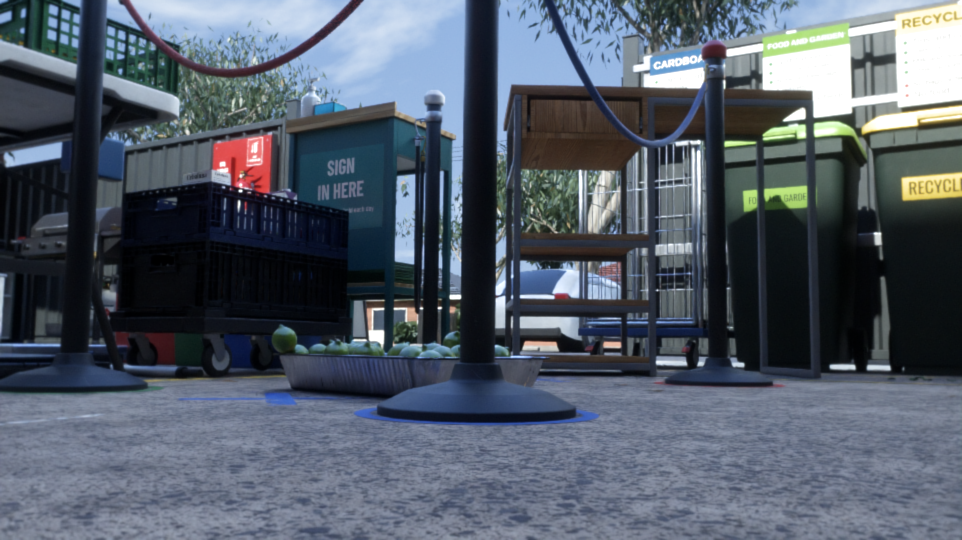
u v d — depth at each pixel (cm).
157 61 217.7
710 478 61.6
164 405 126.0
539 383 216.8
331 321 270.4
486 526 44.3
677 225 470.3
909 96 400.3
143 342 246.4
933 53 396.6
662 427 100.7
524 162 319.1
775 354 356.0
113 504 49.0
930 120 325.9
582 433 92.5
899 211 333.3
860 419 115.8
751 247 362.3
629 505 50.6
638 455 74.2
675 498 53.2
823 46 422.6
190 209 233.6
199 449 74.7
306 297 259.2
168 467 63.7
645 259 455.1
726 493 55.2
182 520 44.8
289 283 254.0
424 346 165.8
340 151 307.0
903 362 331.3
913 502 52.8
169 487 55.0
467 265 117.6
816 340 278.6
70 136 245.1
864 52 426.1
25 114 233.4
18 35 193.0
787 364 354.7
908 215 331.6
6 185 826.1
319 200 310.3
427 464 67.0
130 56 211.2
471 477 60.7
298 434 88.0
